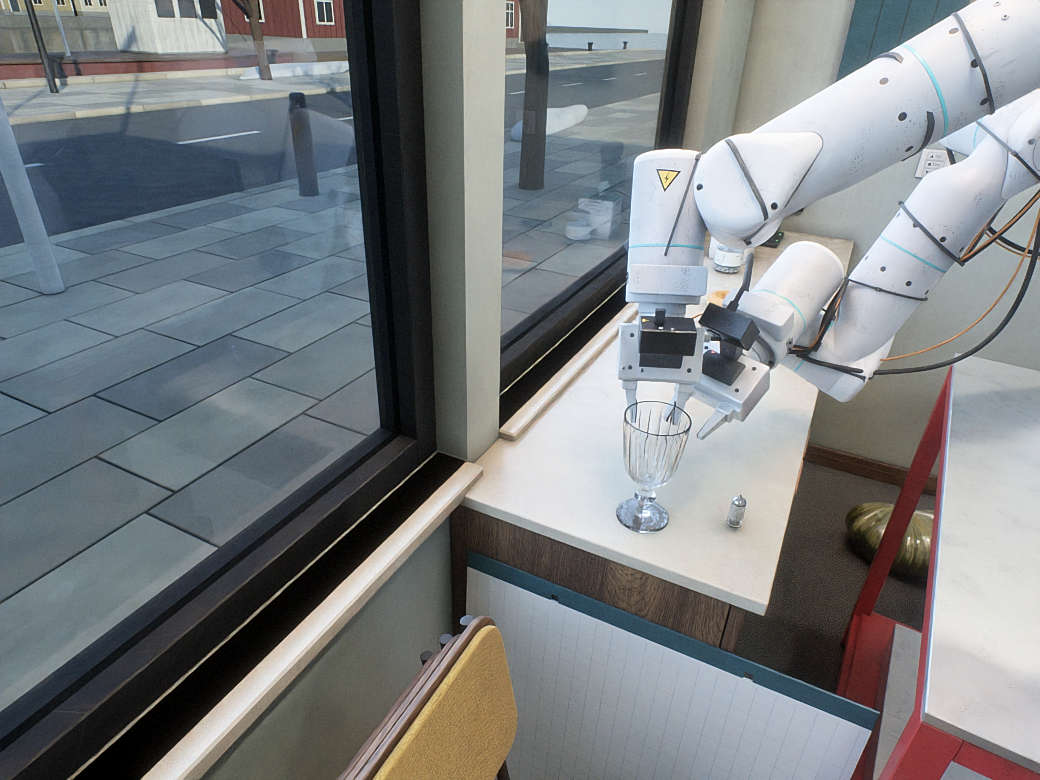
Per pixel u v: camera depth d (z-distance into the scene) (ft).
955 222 2.922
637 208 2.772
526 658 3.430
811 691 2.707
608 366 4.396
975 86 2.039
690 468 3.411
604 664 3.189
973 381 4.258
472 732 2.383
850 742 2.715
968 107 2.082
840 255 6.759
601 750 3.435
